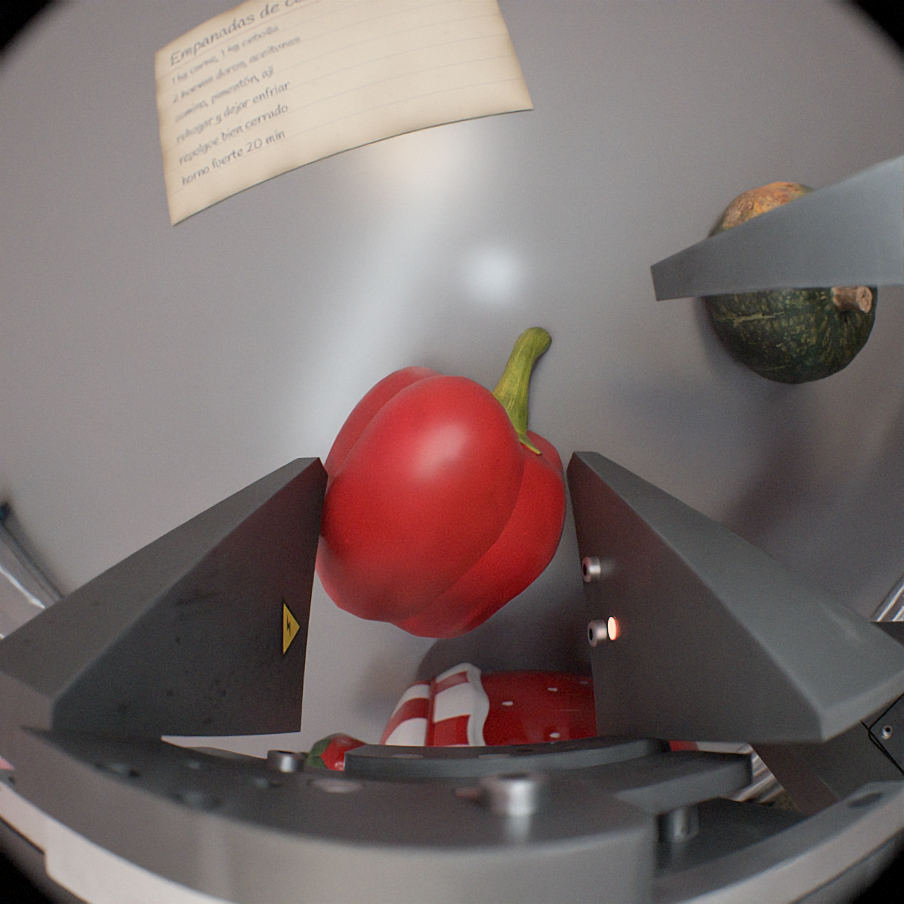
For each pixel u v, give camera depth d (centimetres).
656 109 11.5
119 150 12.2
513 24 10.5
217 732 5.1
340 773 5.4
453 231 13.8
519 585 11.2
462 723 13.5
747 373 14.9
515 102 11.8
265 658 7.3
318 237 14.0
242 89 11.6
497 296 14.5
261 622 7.4
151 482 18.0
